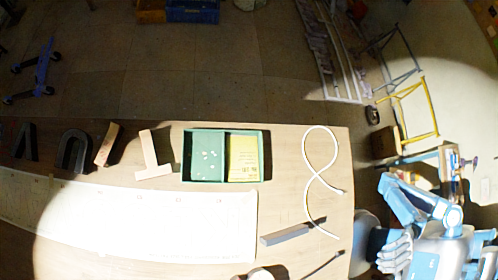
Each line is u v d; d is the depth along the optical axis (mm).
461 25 488
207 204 596
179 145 655
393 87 1533
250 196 604
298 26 1862
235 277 512
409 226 390
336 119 1551
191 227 574
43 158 626
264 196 609
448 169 621
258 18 1864
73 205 579
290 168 637
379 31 1673
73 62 1676
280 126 680
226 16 1854
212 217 584
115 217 575
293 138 668
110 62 1670
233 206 595
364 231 999
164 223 576
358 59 1776
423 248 401
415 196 553
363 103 1612
